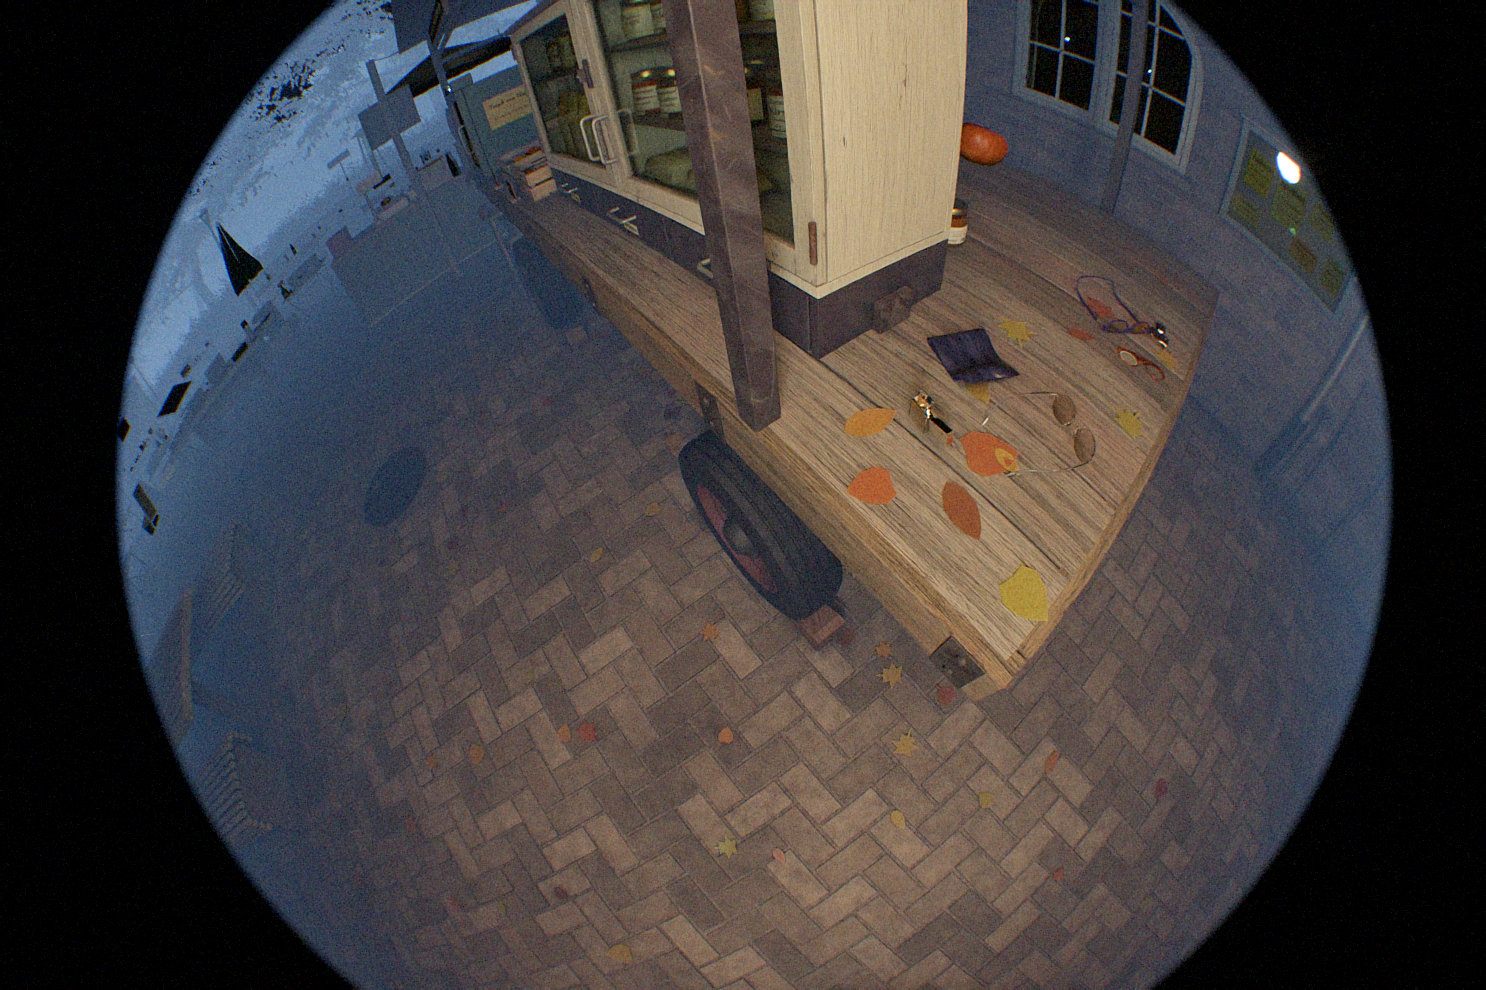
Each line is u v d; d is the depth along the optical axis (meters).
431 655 1.540
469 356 2.582
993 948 0.795
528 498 1.911
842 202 0.516
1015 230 0.937
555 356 2.418
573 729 1.375
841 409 0.659
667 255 0.933
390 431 2.318
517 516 1.866
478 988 0.730
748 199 0.384
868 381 0.683
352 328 3.365
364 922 0.785
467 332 2.748
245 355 2.339
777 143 0.509
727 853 1.124
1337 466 0.888
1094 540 0.506
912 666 1.398
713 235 0.418
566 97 0.824
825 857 1.096
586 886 1.061
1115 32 0.884
